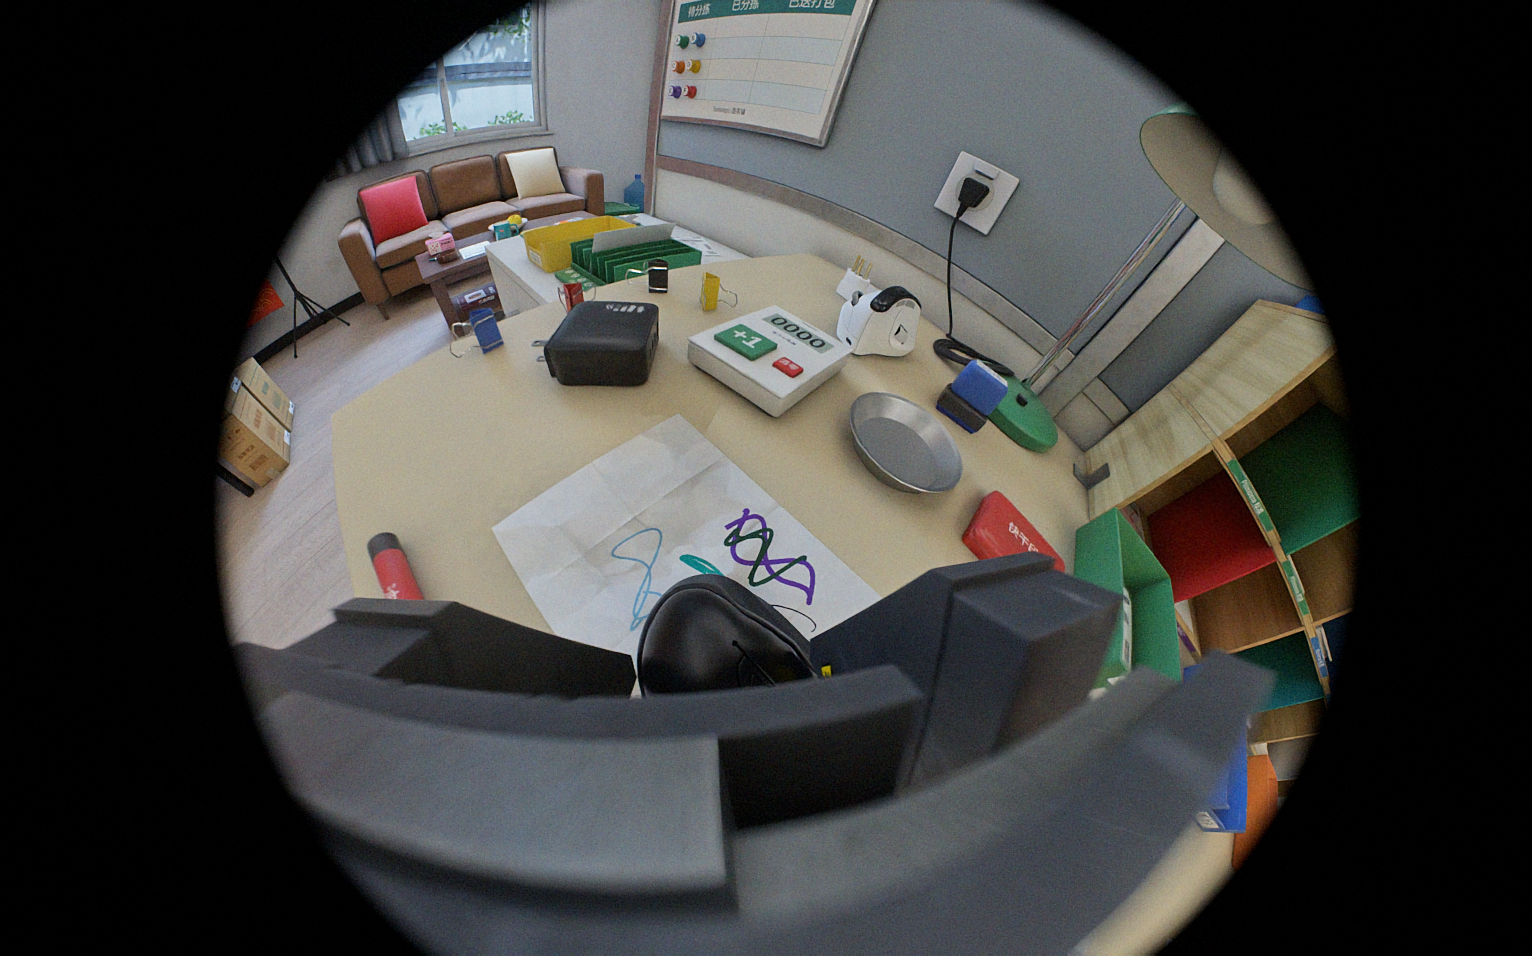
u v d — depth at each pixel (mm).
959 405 259
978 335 392
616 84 1210
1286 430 136
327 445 633
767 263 371
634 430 176
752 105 306
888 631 59
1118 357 276
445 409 145
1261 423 163
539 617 114
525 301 375
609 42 878
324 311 810
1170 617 176
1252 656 200
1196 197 70
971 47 137
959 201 271
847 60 205
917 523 197
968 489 231
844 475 200
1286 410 132
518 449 148
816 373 210
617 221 416
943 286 379
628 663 104
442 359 162
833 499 188
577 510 142
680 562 145
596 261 329
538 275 345
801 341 228
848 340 281
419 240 879
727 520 162
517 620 110
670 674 90
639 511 151
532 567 122
